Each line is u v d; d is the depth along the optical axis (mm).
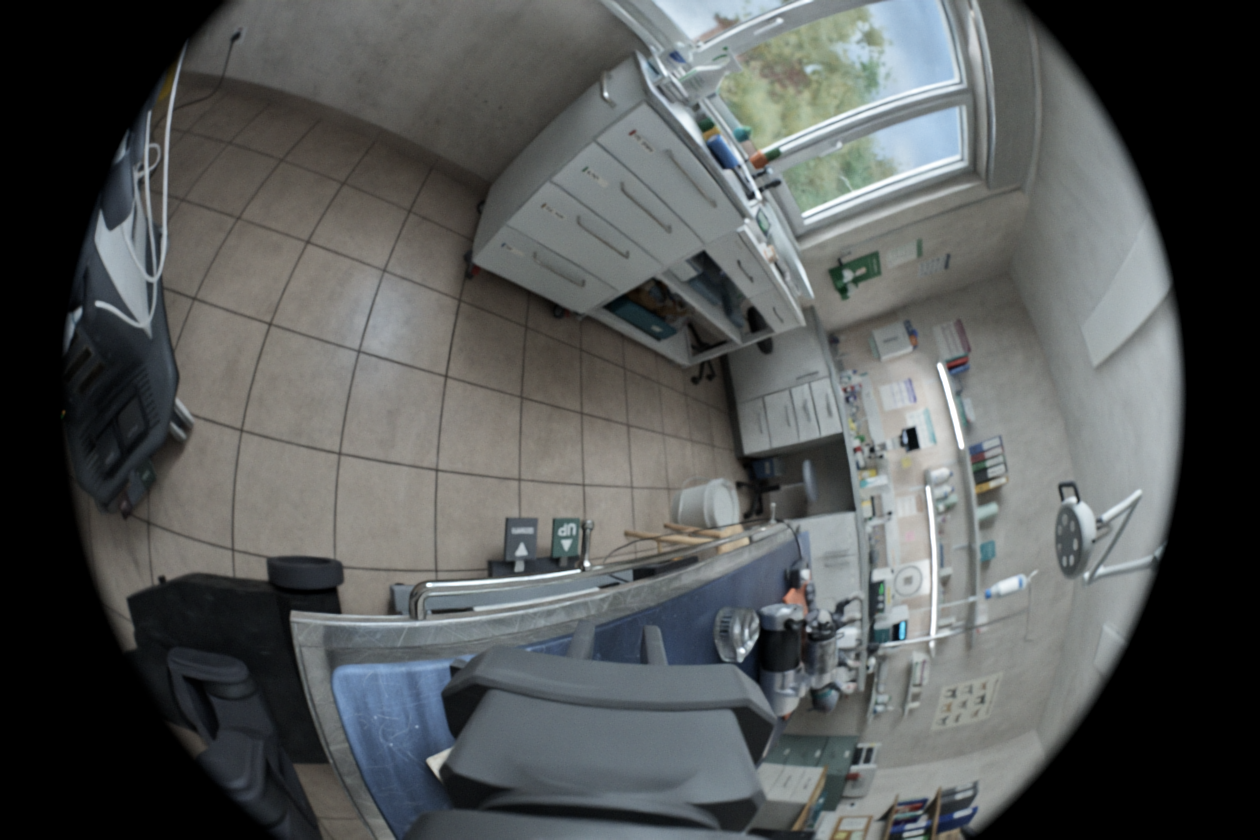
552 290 1244
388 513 764
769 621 549
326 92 588
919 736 1059
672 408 2024
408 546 777
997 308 1607
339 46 438
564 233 978
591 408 1502
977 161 868
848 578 1705
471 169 1171
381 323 875
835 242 1649
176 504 270
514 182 985
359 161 843
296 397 631
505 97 888
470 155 1103
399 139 926
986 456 1444
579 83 877
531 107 949
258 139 471
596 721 71
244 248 508
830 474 2428
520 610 290
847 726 1572
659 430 1858
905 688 1410
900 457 2089
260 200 535
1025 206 883
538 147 948
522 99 910
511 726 63
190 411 358
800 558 854
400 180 986
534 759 52
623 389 1713
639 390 1815
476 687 79
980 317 1730
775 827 826
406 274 970
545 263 1100
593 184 812
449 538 880
